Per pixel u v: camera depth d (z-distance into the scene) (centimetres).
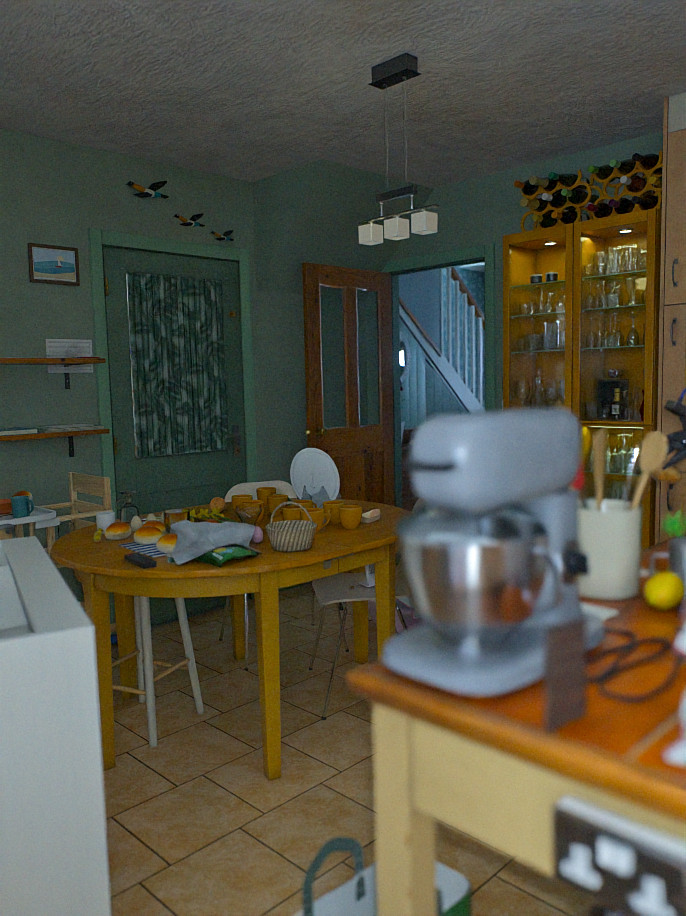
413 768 99.9
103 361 345.9
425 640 103.1
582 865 79.1
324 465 312.4
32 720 139.9
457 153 385.6
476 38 255.4
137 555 237.1
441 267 461.7
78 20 236.2
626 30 252.2
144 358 387.9
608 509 140.8
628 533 130.0
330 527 284.5
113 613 381.9
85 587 246.4
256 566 227.4
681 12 240.5
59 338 355.6
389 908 104.5
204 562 233.4
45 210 347.5
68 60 264.9
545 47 263.7
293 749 263.5
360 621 337.9
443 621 95.8
